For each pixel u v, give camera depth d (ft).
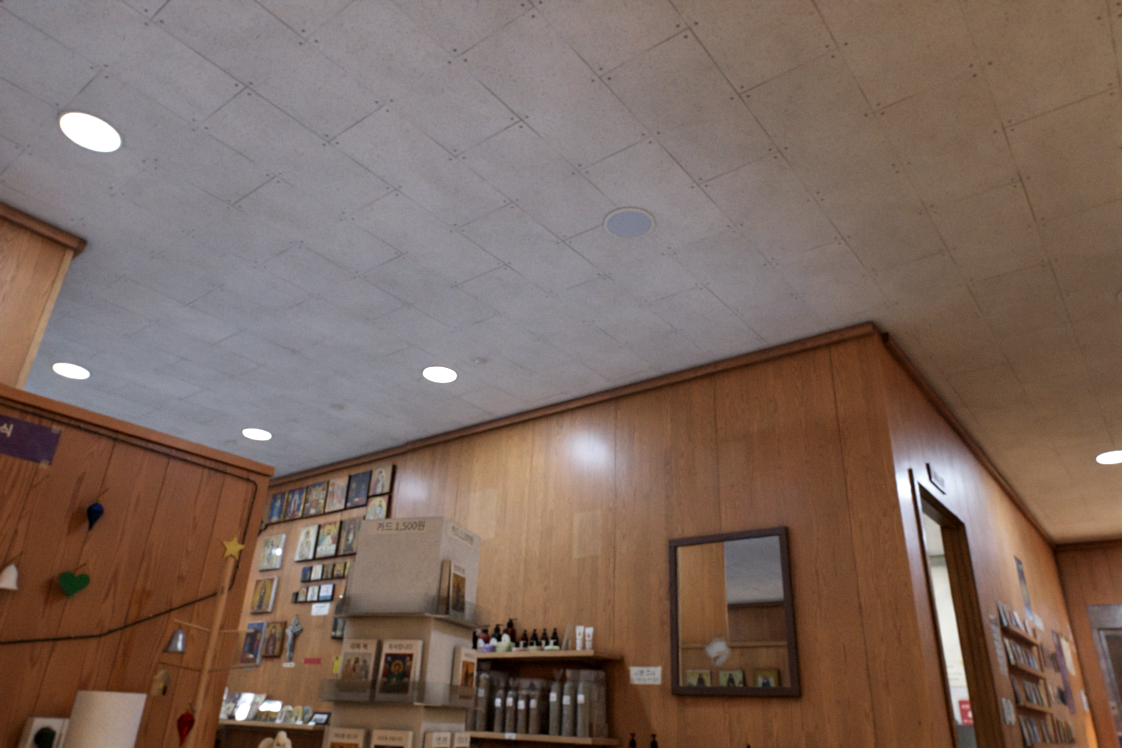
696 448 12.627
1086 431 15.007
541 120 7.923
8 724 5.503
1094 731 21.294
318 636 17.090
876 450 10.770
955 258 9.855
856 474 10.824
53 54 7.396
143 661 6.305
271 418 16.299
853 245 9.692
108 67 7.517
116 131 8.323
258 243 10.229
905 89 7.339
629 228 9.541
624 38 6.937
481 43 7.057
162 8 6.855
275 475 20.205
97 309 12.136
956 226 9.246
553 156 8.416
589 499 13.634
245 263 10.700
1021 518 19.469
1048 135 7.809
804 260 10.043
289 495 19.727
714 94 7.500
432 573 6.703
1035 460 16.644
